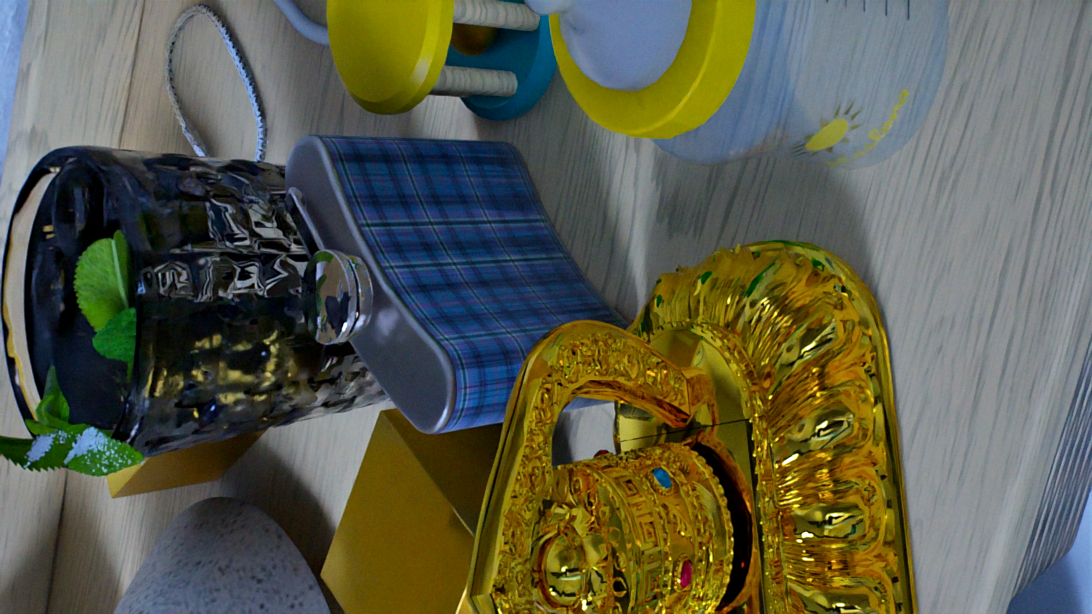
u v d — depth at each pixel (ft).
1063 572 2.404
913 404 1.583
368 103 1.739
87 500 2.485
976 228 1.535
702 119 1.315
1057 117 1.479
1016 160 1.506
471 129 1.948
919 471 1.581
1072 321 1.483
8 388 2.366
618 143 1.807
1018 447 1.513
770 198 1.682
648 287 1.786
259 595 2.046
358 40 1.743
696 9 1.262
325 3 2.106
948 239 1.554
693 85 1.266
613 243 1.815
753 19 1.290
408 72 1.697
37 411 1.560
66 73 2.276
